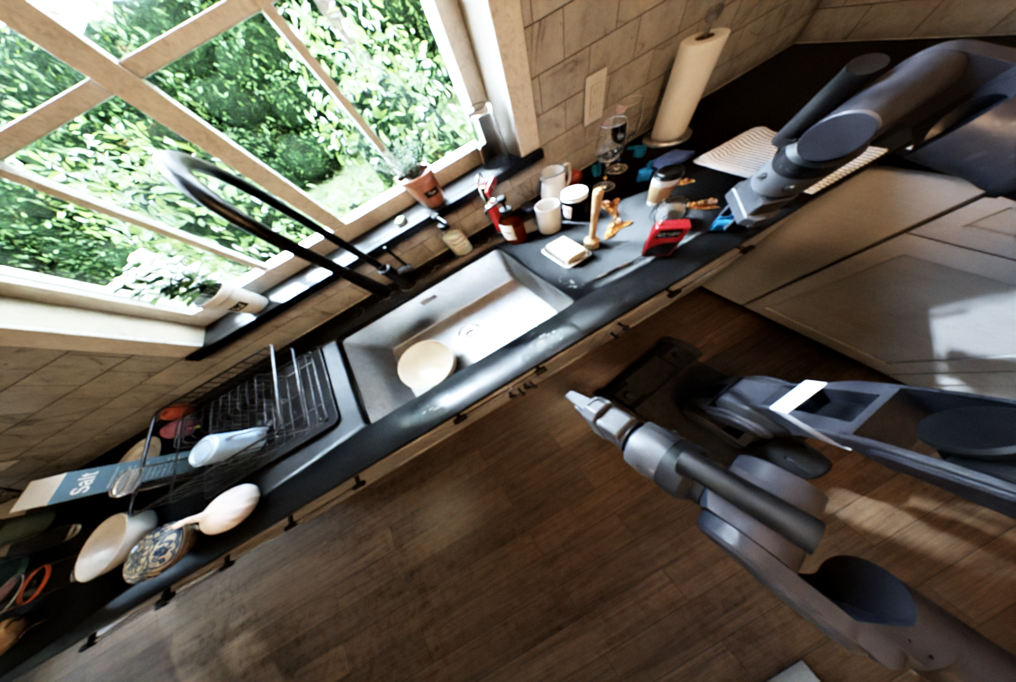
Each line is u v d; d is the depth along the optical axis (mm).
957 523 747
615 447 1090
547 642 865
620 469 1046
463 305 928
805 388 449
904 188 534
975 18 570
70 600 533
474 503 1139
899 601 171
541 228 652
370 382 687
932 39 619
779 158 326
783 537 191
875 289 717
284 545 1294
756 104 687
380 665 959
